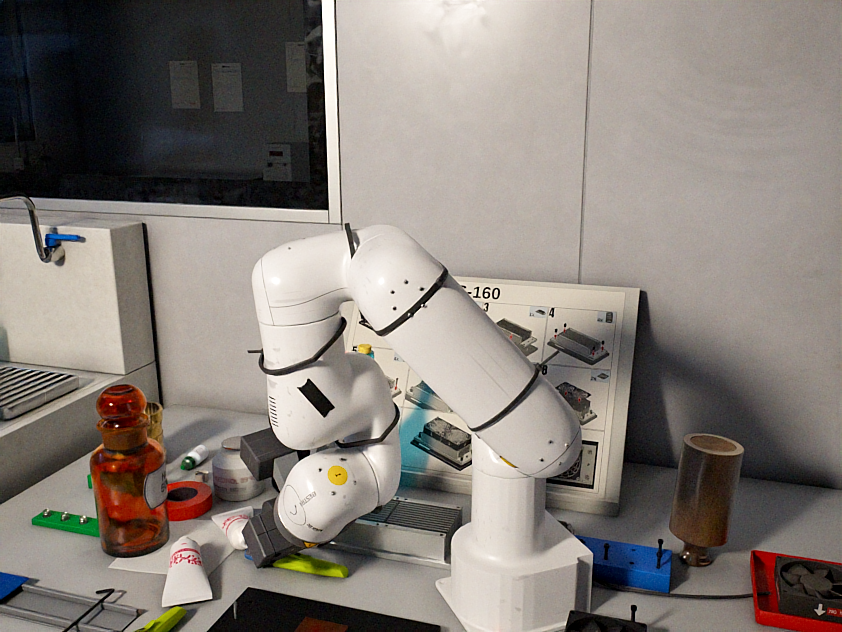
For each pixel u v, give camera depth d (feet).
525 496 2.791
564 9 3.785
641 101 3.780
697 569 3.252
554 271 4.109
